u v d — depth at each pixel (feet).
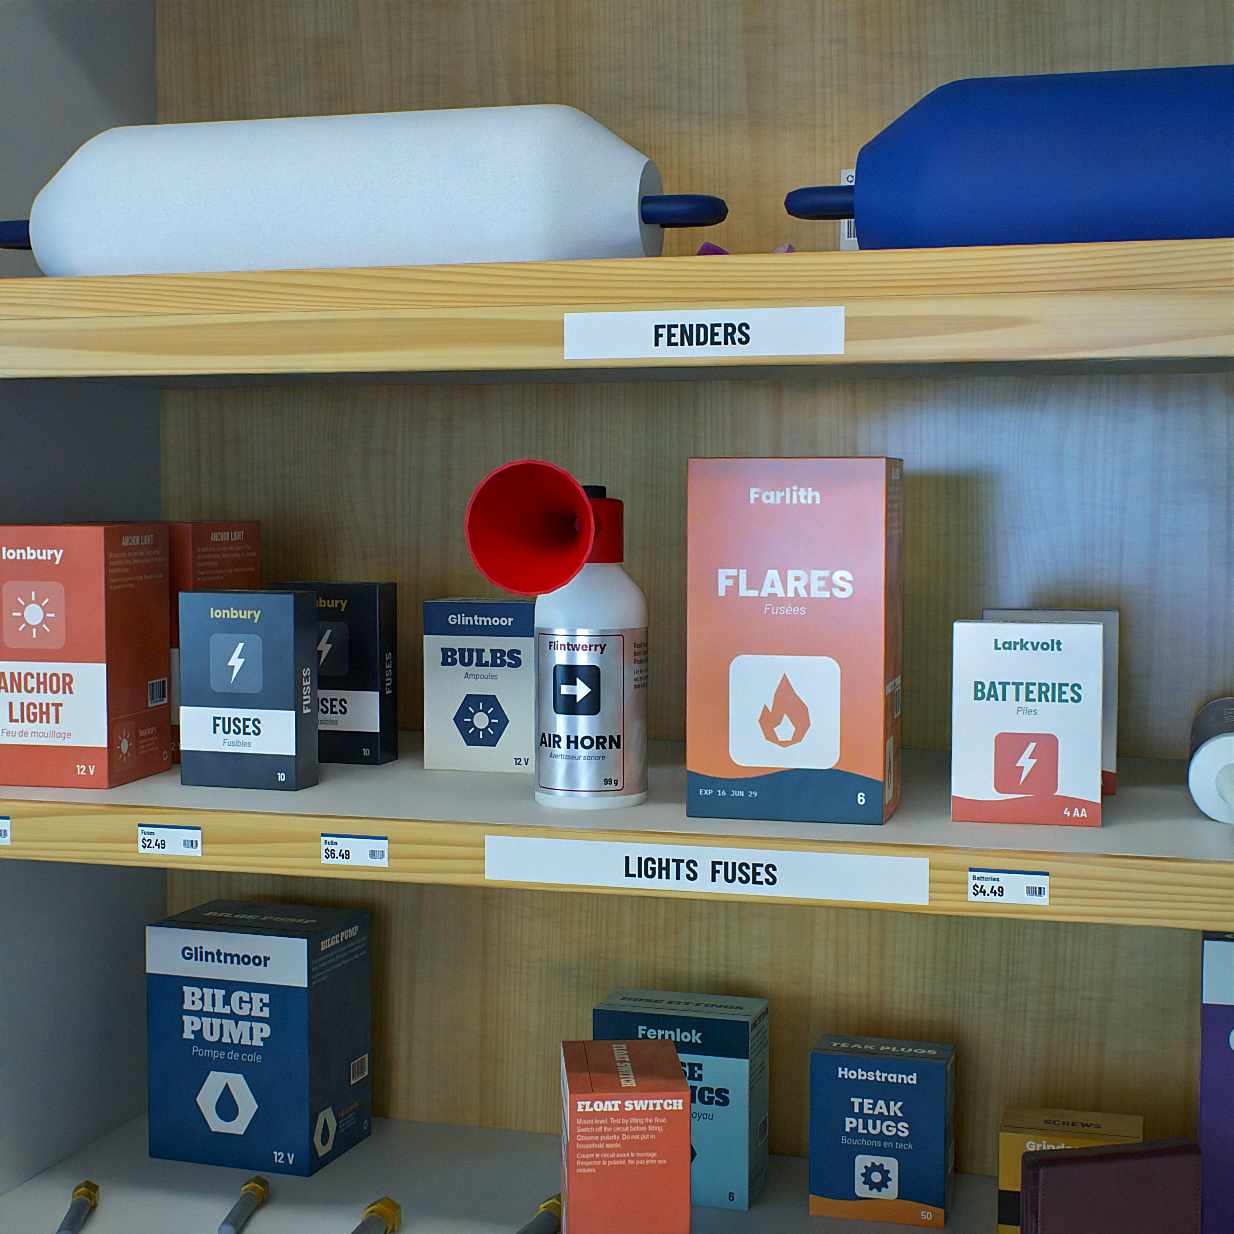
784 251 4.154
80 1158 4.747
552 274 3.667
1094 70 4.415
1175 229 3.394
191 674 4.031
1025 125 3.452
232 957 4.644
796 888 3.413
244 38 4.984
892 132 3.606
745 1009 4.463
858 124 4.569
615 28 4.715
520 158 3.708
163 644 4.231
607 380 4.707
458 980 4.978
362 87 4.904
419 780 4.124
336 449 4.982
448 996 4.988
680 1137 3.750
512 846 3.554
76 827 3.803
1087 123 3.422
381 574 4.969
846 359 3.334
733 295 3.575
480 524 3.505
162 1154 4.739
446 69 4.840
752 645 3.609
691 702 3.645
